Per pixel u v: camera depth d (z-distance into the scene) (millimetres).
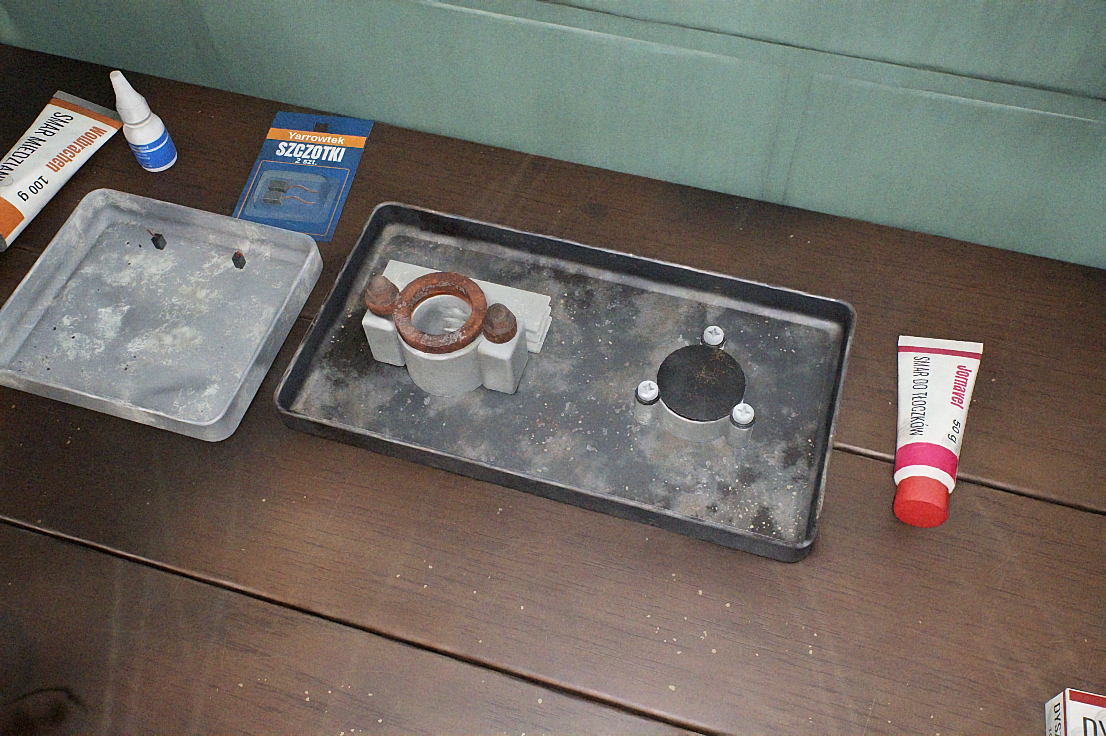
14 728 488
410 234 642
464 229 628
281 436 570
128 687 497
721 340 559
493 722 482
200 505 548
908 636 499
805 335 592
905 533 528
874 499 539
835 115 589
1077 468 545
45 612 519
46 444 572
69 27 731
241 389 563
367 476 555
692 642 500
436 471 555
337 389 581
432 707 487
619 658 497
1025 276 615
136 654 505
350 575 524
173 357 597
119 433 574
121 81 628
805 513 529
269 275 628
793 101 592
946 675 488
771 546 504
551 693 489
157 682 498
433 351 537
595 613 509
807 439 555
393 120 707
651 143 650
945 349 579
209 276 629
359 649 503
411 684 493
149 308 617
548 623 507
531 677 495
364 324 559
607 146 665
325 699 491
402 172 677
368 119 714
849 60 557
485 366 556
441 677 494
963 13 512
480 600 515
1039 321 597
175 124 708
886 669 490
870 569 518
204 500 550
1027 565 517
